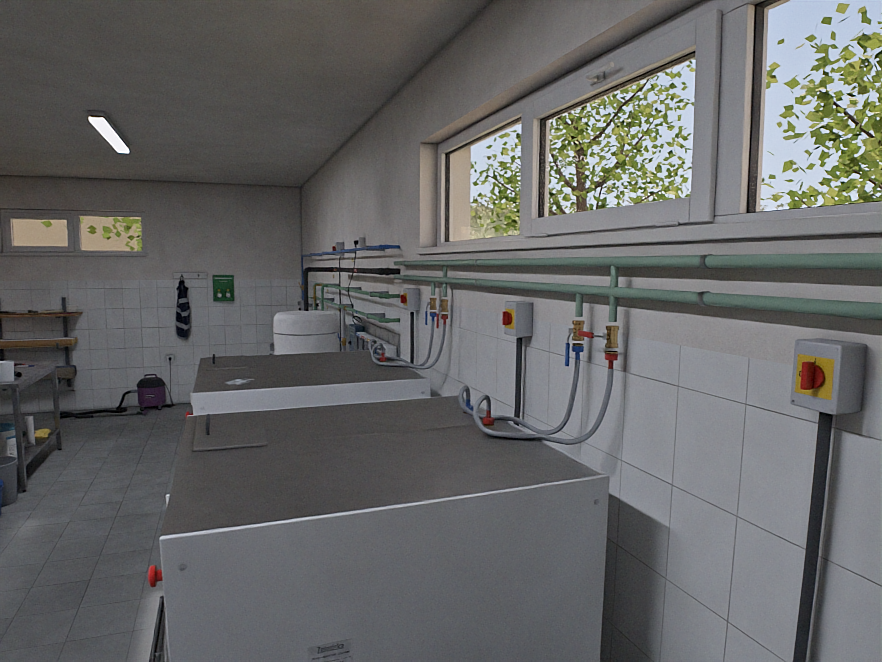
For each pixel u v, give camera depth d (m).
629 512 1.589
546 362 1.980
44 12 2.310
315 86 3.374
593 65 1.832
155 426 6.400
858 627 0.993
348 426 1.763
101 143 4.901
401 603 1.202
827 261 0.970
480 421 1.703
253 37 2.629
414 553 1.200
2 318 6.677
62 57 2.834
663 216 1.538
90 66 2.977
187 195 7.253
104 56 2.836
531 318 2.052
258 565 1.088
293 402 2.330
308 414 1.901
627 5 1.517
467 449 1.550
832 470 1.037
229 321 7.598
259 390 2.277
